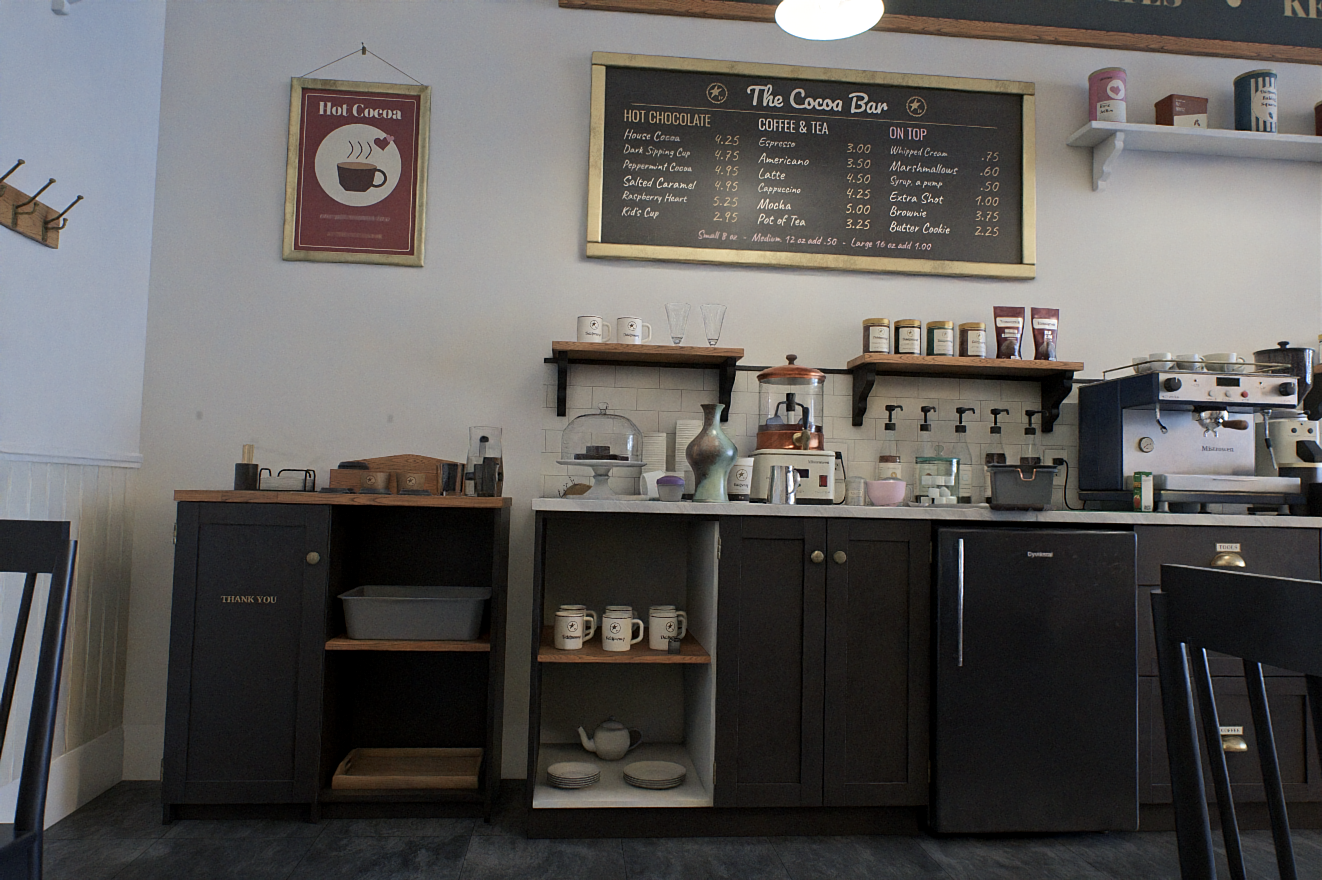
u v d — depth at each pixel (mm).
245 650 2559
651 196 3174
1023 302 3303
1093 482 3129
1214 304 3375
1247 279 3394
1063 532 2579
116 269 2794
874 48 3304
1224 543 2661
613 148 3171
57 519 2512
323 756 2612
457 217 3121
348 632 2658
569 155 3172
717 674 2497
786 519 2541
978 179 3295
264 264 3049
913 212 3264
